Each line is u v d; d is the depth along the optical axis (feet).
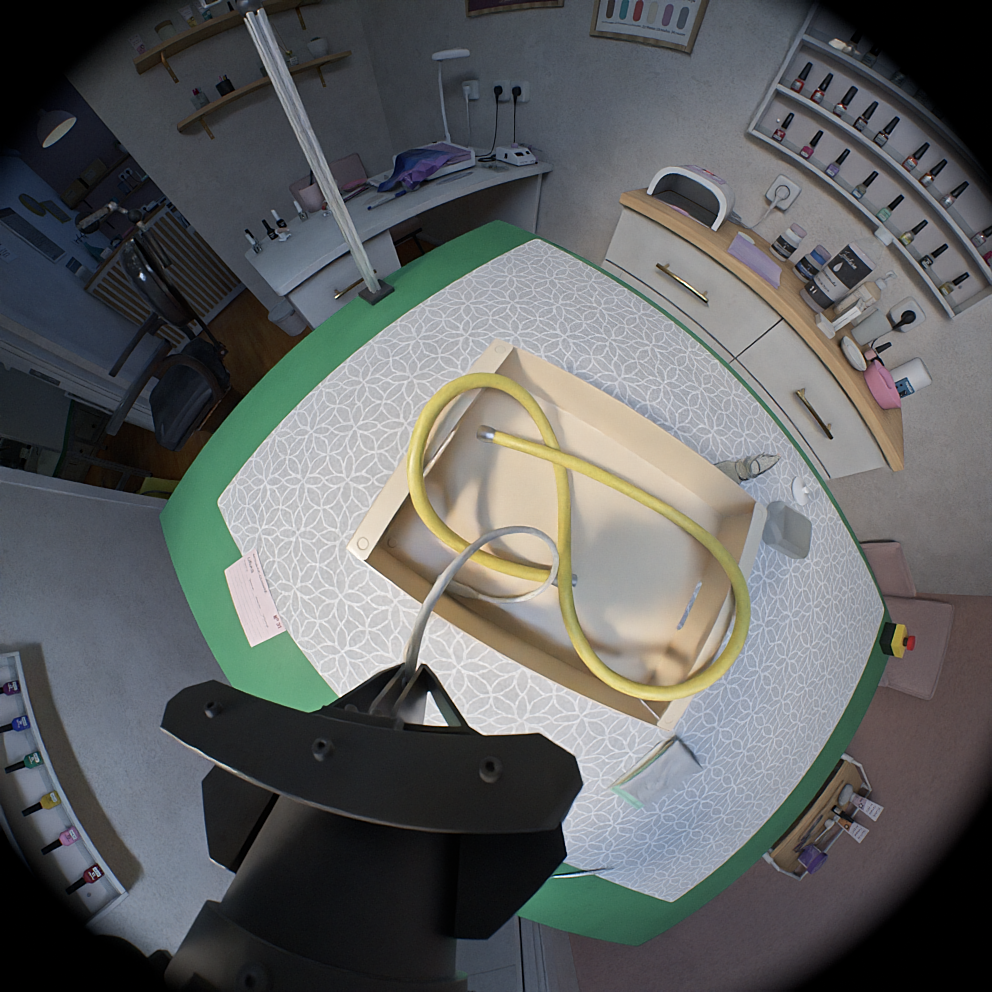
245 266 3.091
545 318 1.305
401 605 1.021
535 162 1.957
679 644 0.689
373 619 1.011
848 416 0.995
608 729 0.857
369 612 1.017
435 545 0.841
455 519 0.857
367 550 0.635
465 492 0.874
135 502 2.052
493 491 0.871
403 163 1.712
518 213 2.863
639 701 0.659
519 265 1.424
